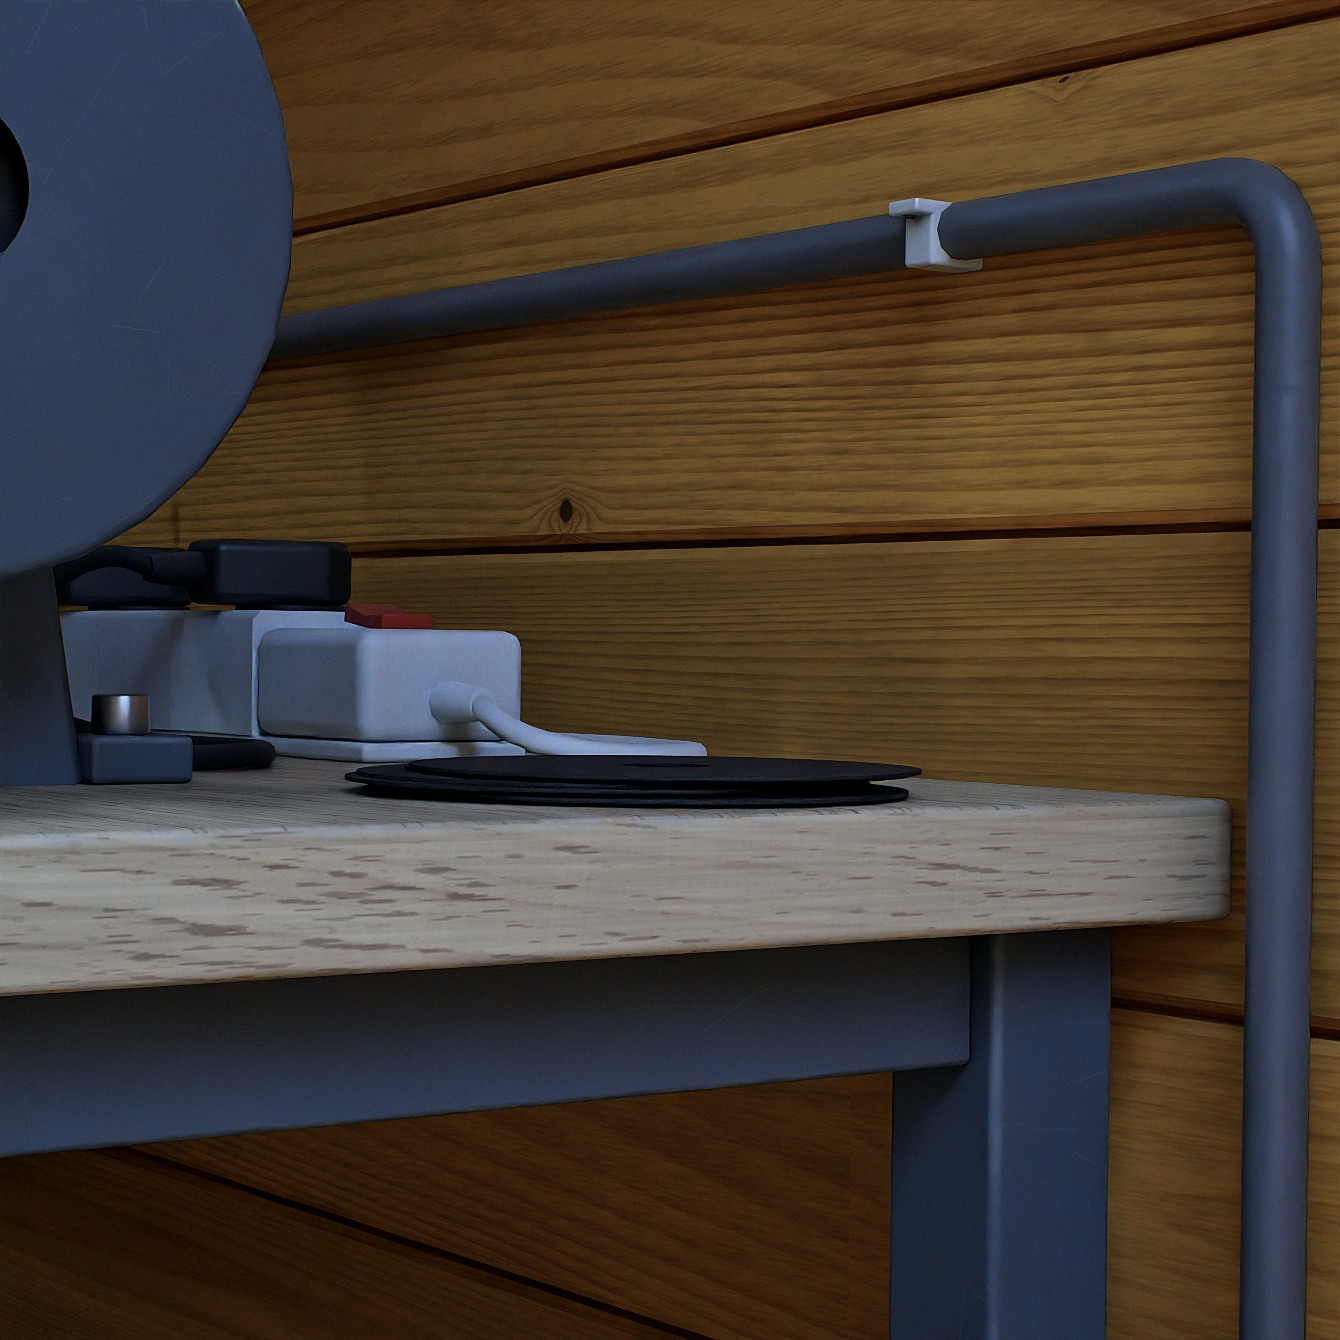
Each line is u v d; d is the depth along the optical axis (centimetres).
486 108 102.4
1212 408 74.9
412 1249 106.6
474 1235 102.8
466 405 103.4
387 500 107.7
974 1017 72.3
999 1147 71.9
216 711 95.5
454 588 104.0
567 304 95.4
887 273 85.1
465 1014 63.8
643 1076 66.6
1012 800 71.6
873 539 87.2
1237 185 71.8
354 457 109.7
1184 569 75.6
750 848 64.7
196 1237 119.7
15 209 67.1
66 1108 58.4
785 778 67.1
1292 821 70.8
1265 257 71.0
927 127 83.7
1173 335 76.0
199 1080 60.1
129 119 67.0
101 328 66.7
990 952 71.9
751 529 90.4
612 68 96.3
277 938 57.9
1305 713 70.9
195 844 56.8
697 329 92.5
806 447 88.1
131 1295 124.4
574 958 62.2
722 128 91.6
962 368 82.5
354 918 58.9
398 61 107.2
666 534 94.0
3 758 72.3
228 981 57.6
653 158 96.1
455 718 88.6
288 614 94.3
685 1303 92.8
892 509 84.9
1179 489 75.8
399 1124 106.9
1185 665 75.6
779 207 89.2
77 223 66.3
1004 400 81.1
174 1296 121.2
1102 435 78.0
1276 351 70.8
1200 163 73.3
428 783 68.1
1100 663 78.1
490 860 60.8
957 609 82.6
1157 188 73.9
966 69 82.4
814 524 87.8
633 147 95.5
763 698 89.7
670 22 93.7
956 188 82.7
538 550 101.6
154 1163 123.3
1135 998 77.3
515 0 101.0
